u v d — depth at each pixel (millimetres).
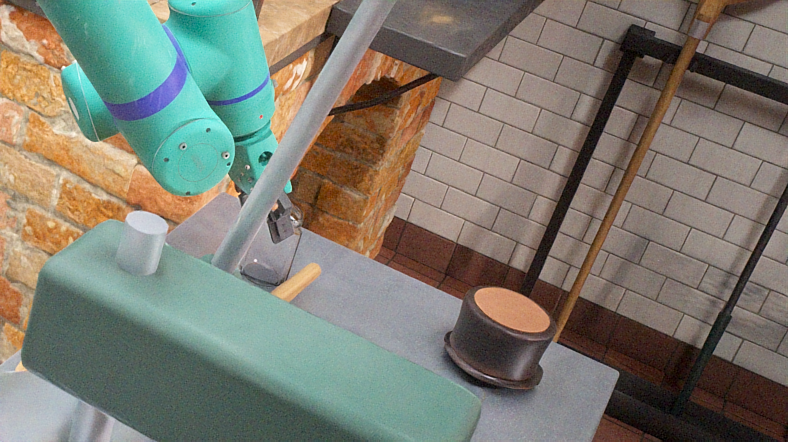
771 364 3608
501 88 3718
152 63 1445
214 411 942
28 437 1143
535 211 3781
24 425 1157
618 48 3538
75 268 978
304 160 3566
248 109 1696
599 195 3681
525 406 1759
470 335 1767
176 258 1021
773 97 3281
